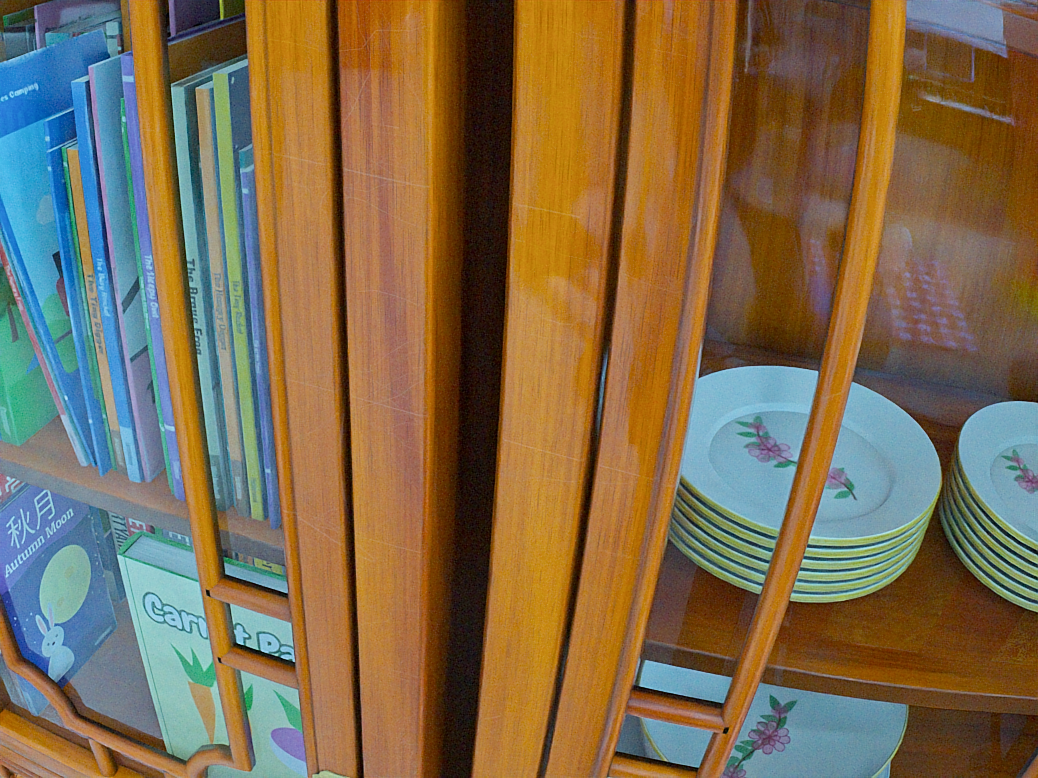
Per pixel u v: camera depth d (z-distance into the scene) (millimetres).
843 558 436
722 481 488
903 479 475
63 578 822
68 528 819
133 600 667
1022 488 463
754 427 539
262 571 636
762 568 448
